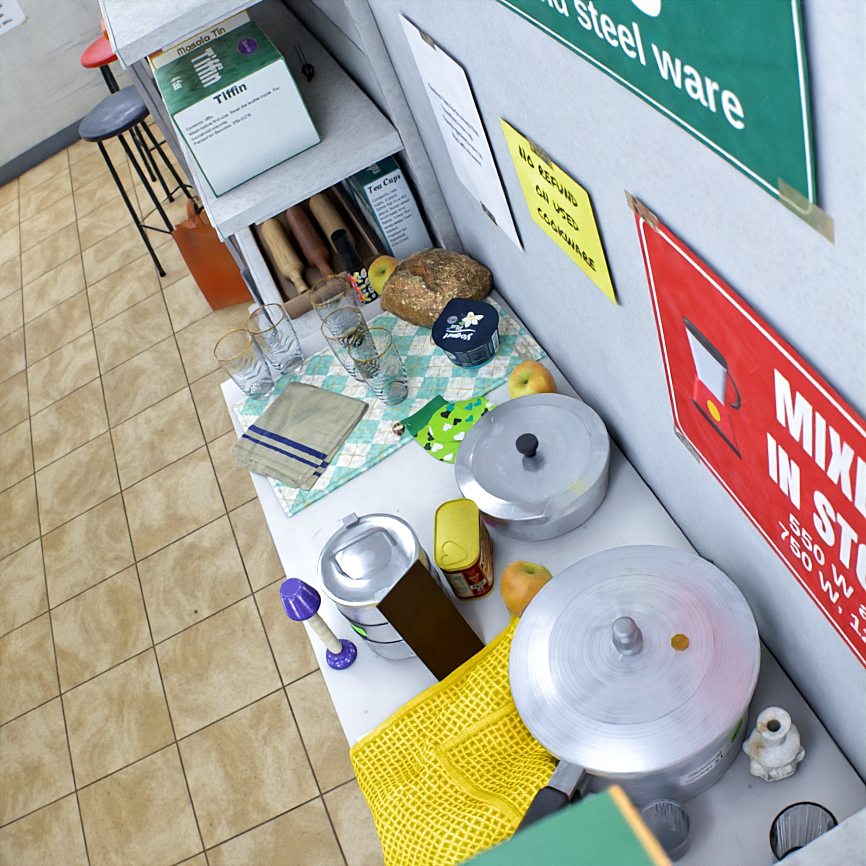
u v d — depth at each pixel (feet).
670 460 3.538
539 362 4.734
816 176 1.583
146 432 9.886
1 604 8.960
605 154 2.545
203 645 7.883
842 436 1.972
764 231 1.890
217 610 8.077
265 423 5.033
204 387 10.043
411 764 3.543
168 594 8.364
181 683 7.699
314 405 5.002
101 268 12.401
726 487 2.969
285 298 5.934
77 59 14.685
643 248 2.604
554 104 2.718
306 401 5.041
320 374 5.166
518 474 4.051
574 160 2.822
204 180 5.241
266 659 7.599
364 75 5.180
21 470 10.197
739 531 3.120
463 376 4.817
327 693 7.226
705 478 3.209
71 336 11.576
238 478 9.011
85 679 8.033
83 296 12.096
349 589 3.625
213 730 7.314
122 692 7.822
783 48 1.433
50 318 12.037
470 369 4.833
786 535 2.630
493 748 3.424
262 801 6.789
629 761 2.794
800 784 3.070
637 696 2.883
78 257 12.828
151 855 6.747
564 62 2.455
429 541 4.252
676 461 3.463
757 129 1.662
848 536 2.193
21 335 12.028
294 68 5.839
